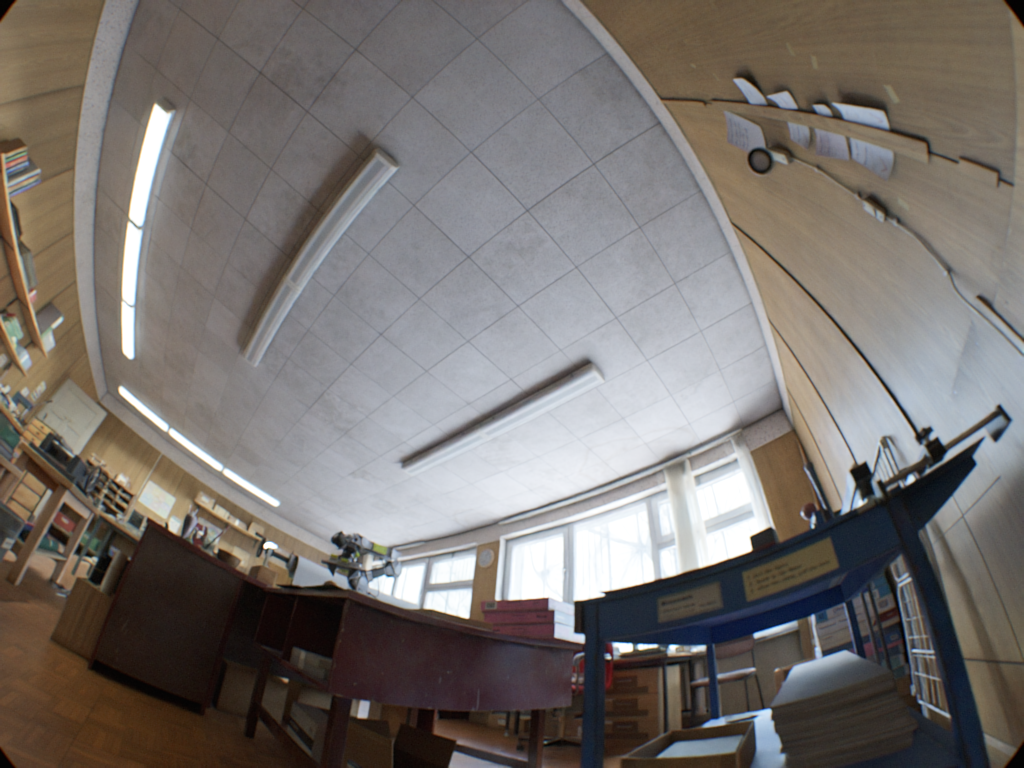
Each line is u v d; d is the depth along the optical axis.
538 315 2.605
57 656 0.373
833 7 0.191
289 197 1.986
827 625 1.008
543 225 2.128
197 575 1.084
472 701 0.872
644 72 1.181
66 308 2.023
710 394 3.015
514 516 4.855
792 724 0.272
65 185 1.206
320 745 0.749
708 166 1.416
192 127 1.485
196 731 0.573
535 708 1.016
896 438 0.716
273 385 3.357
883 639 0.681
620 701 1.814
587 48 1.324
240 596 1.299
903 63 0.161
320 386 3.302
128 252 2.065
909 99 0.192
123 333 2.833
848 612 0.684
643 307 2.477
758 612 0.901
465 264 2.356
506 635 1.096
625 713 1.723
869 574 0.431
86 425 2.676
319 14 1.126
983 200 0.161
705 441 3.489
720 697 1.879
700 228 2.002
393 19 1.213
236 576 1.241
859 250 0.580
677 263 2.203
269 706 1.074
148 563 0.915
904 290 0.457
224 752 0.538
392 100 1.579
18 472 0.536
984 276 0.212
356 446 3.967
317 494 5.092
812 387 1.651
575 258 2.269
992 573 0.246
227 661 1.204
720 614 0.412
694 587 0.472
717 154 1.184
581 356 2.836
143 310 2.677
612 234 2.123
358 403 3.428
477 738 1.872
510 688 1.003
